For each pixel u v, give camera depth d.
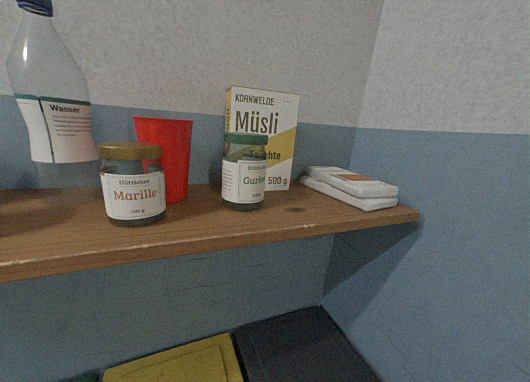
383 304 0.561
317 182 0.493
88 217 0.291
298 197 0.444
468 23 0.383
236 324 0.678
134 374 0.520
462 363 0.416
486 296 0.378
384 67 0.526
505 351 0.362
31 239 0.234
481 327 0.387
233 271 0.607
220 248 0.276
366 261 0.603
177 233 0.268
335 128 0.583
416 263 0.480
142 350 0.578
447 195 0.421
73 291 0.464
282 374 0.543
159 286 0.536
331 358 0.590
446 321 0.435
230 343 0.615
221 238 0.272
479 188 0.378
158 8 0.370
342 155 0.622
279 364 0.565
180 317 0.590
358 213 0.381
